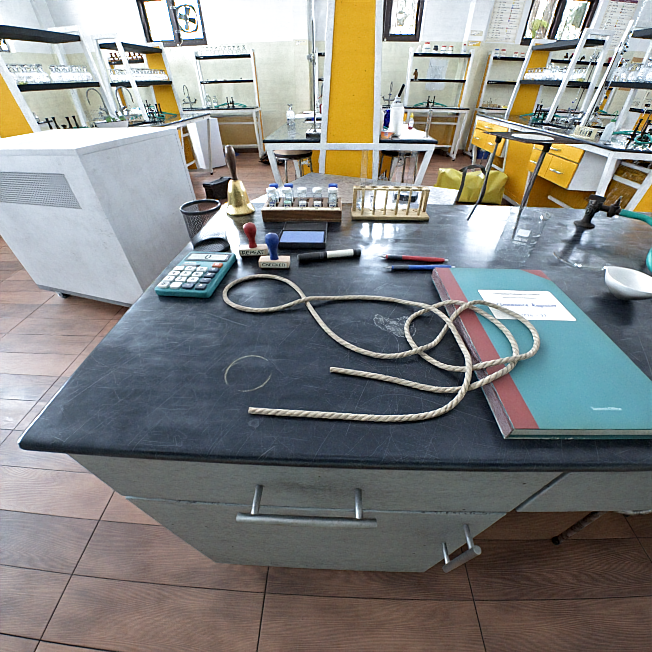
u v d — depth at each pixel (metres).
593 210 0.690
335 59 1.607
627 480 0.327
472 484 0.341
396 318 0.456
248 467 0.330
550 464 0.283
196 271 0.545
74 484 1.011
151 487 0.393
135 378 0.367
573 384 0.328
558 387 0.325
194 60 4.512
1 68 1.716
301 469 0.327
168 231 1.613
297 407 0.334
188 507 0.446
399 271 0.567
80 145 1.127
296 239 0.649
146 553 0.861
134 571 0.826
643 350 0.398
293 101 5.206
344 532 0.504
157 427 0.314
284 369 0.378
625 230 0.734
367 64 1.616
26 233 1.501
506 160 3.188
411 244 0.659
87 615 0.745
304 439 0.304
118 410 0.331
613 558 0.831
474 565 0.836
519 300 0.455
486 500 0.377
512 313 0.420
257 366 0.382
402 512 0.420
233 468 0.334
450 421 0.319
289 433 0.309
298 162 2.723
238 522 0.333
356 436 0.306
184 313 0.469
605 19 4.226
